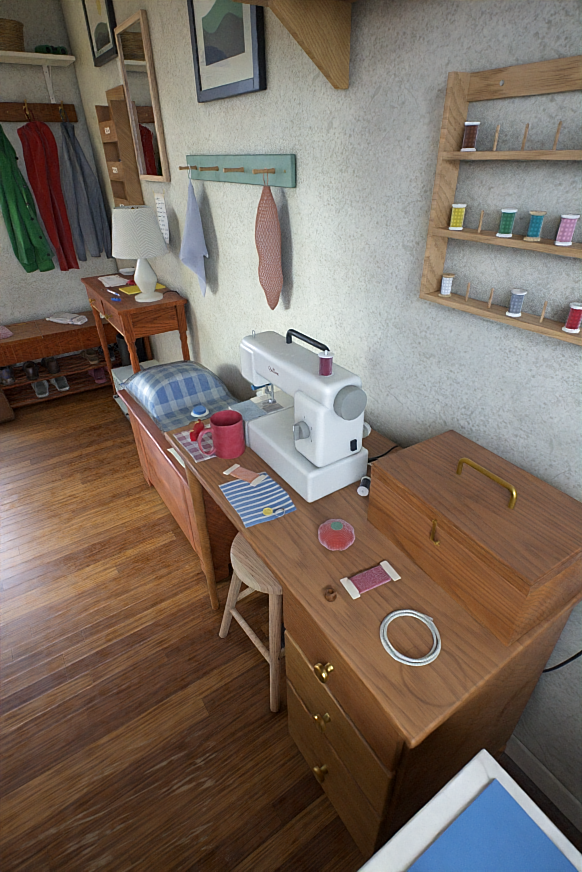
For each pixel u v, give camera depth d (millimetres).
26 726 1315
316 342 962
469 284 866
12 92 2536
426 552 802
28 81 2553
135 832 1106
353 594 781
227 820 1123
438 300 912
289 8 867
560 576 677
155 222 2040
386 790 744
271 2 851
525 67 694
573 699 998
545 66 671
